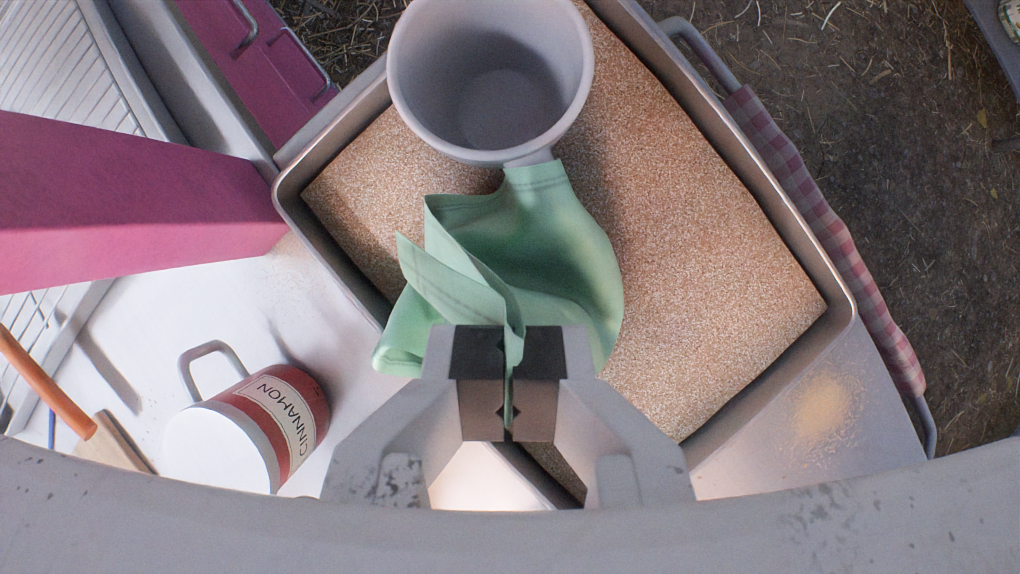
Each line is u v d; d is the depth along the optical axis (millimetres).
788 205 263
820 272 283
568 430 86
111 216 145
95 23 287
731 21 1160
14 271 108
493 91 277
